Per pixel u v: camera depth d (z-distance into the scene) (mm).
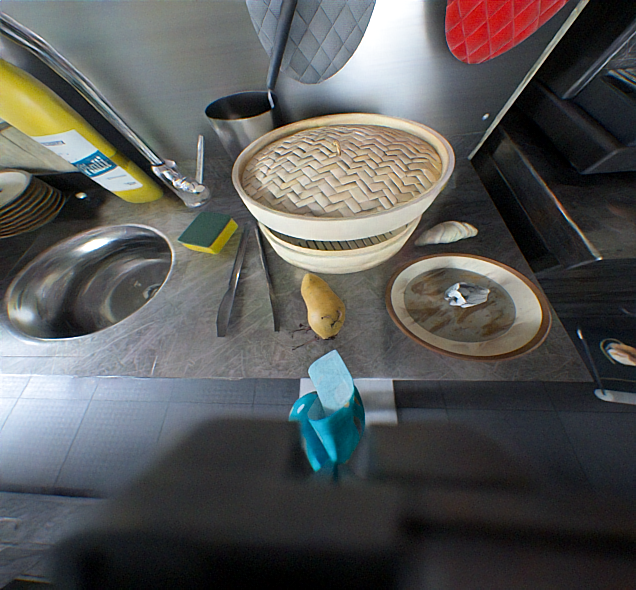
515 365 222
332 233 186
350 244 284
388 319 258
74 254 407
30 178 372
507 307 244
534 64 251
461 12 183
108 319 430
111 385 1097
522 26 190
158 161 303
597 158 249
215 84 269
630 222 243
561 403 874
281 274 304
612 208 254
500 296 251
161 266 491
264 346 258
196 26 219
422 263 271
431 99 287
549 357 222
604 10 236
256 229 328
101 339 285
